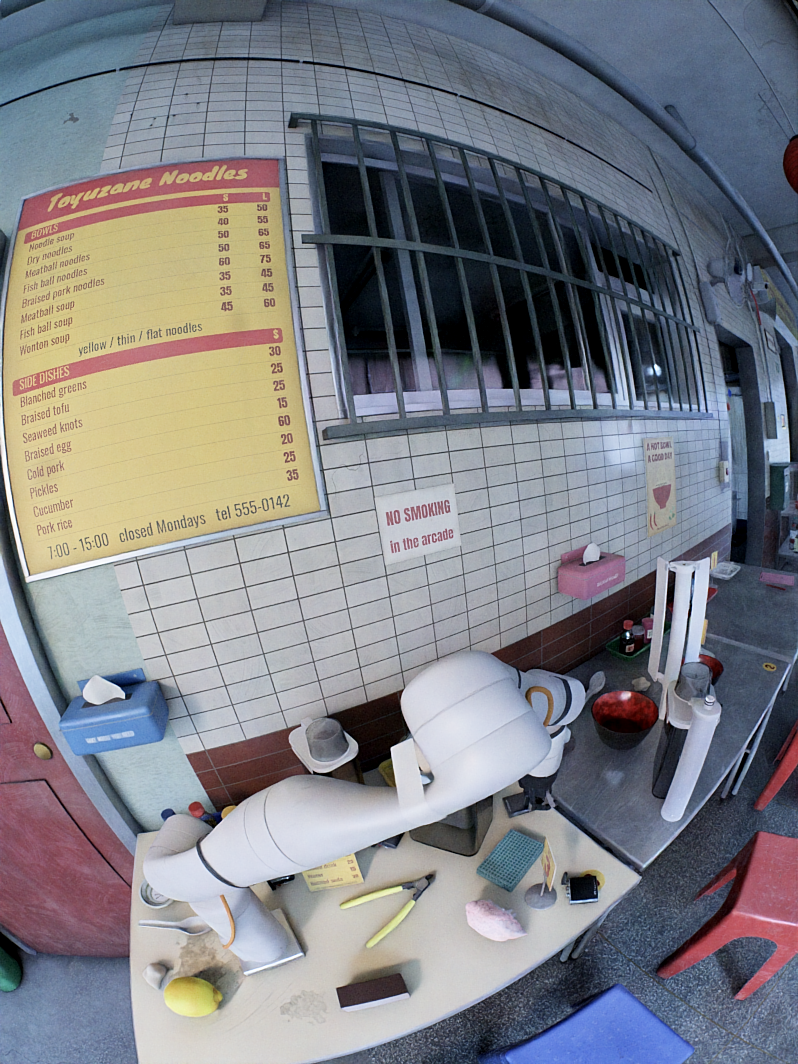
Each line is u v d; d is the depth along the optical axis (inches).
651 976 16.66
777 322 92.19
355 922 17.09
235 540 27.38
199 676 27.11
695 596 27.52
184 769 26.97
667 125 30.87
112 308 20.79
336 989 11.25
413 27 23.96
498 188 31.72
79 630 22.74
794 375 114.18
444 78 27.79
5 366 17.57
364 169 25.54
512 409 36.43
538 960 12.31
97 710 20.66
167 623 25.76
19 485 19.57
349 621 31.92
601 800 23.75
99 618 23.42
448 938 15.25
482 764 8.53
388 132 26.87
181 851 11.80
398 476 32.22
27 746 19.50
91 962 18.57
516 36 25.00
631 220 41.77
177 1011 7.58
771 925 9.43
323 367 28.47
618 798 23.34
